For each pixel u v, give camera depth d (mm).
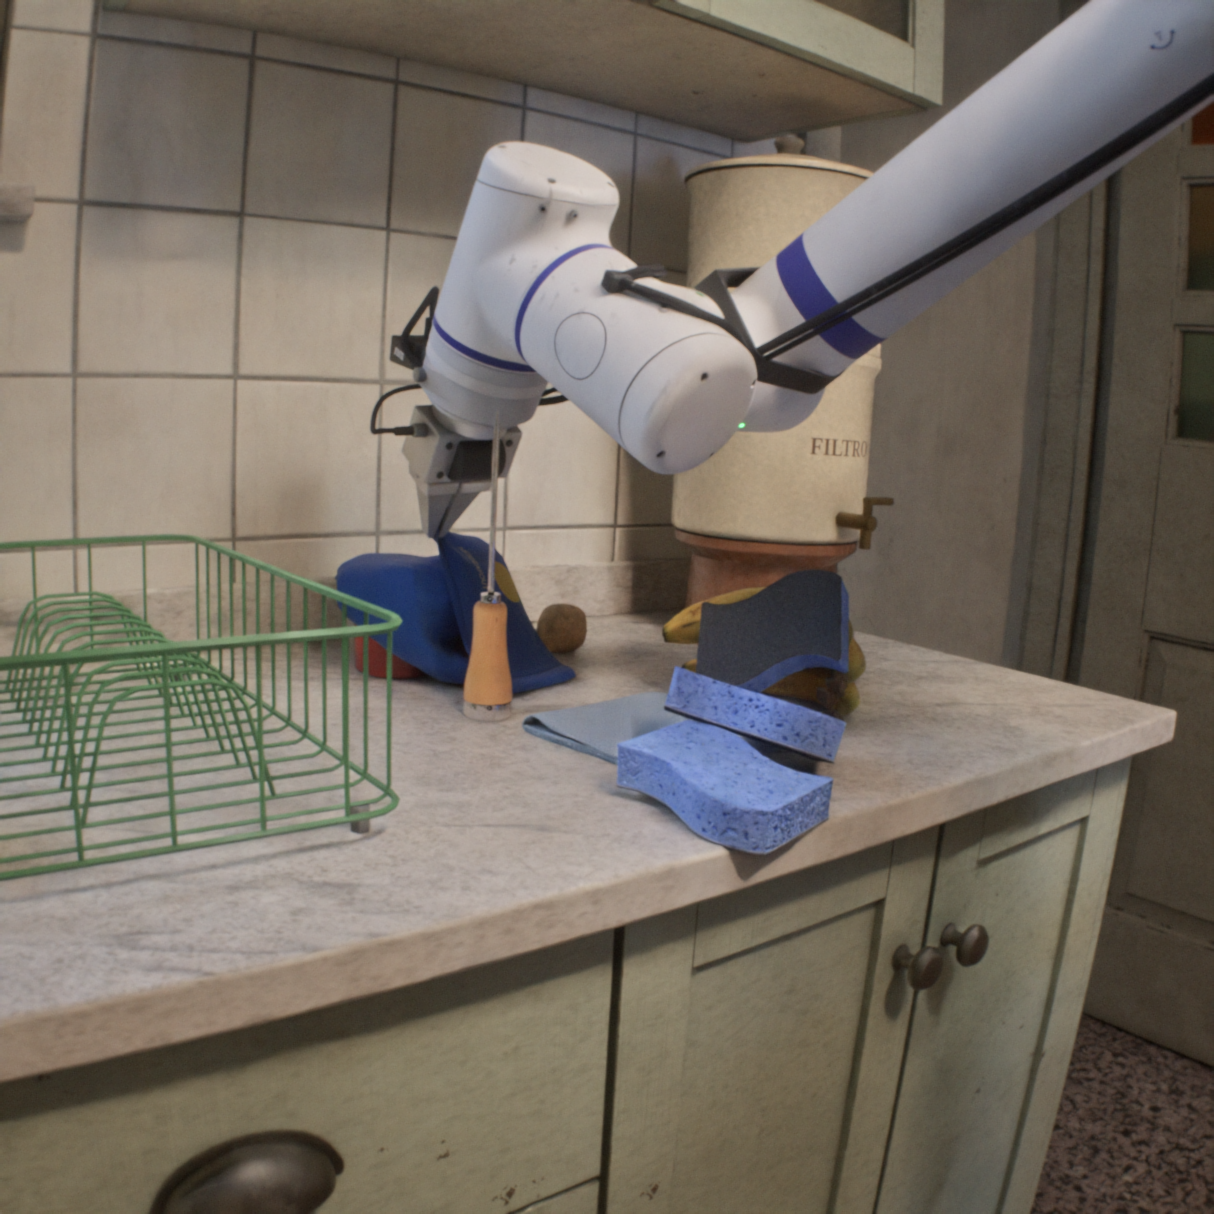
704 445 710
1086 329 1972
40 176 829
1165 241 1785
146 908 478
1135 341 1860
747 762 652
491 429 820
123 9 826
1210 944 1840
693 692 710
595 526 1266
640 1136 649
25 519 884
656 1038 639
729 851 601
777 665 826
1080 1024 2025
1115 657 1958
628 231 1213
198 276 935
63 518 905
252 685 881
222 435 981
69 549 915
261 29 903
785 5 905
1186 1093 1767
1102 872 982
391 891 520
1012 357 2206
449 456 840
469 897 520
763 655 831
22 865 508
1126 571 1926
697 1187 709
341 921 485
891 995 790
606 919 553
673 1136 669
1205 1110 1710
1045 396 2083
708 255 1081
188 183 910
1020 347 2188
